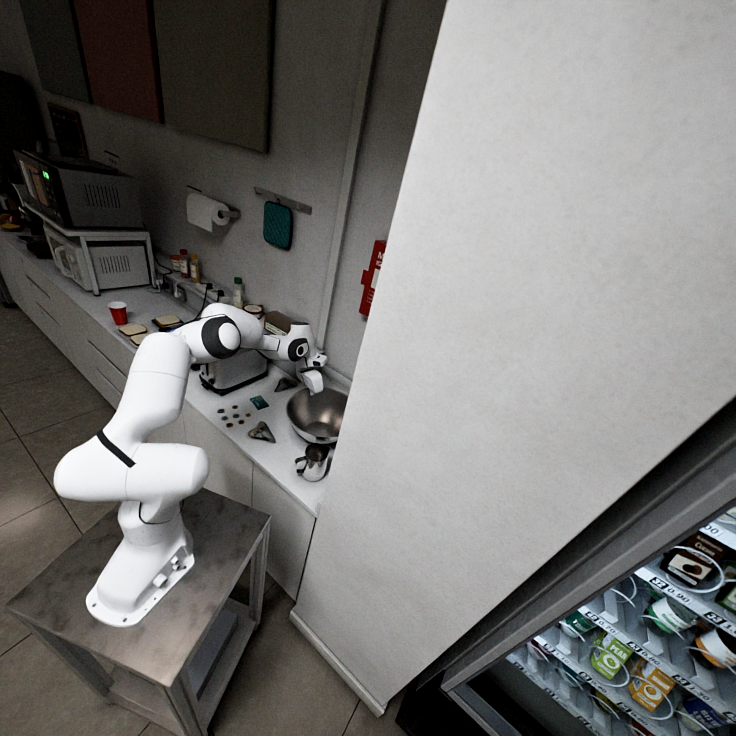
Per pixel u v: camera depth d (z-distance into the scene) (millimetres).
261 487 1198
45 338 2656
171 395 633
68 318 1957
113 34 1623
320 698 1249
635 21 297
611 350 397
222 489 1450
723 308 329
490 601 675
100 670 968
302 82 1161
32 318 2623
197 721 899
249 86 1258
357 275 1321
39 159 1531
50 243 1842
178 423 1478
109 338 1627
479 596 689
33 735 1027
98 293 1773
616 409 416
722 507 410
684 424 381
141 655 626
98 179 1576
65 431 1972
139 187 2062
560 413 459
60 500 1635
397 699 1298
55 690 1114
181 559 756
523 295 432
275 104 1259
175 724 1028
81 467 541
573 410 447
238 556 815
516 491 545
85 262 1703
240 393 1371
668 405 384
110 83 1786
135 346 1455
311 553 1094
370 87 1029
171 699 665
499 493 567
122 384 1785
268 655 1320
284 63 1176
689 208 318
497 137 388
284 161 1331
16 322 2742
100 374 1995
